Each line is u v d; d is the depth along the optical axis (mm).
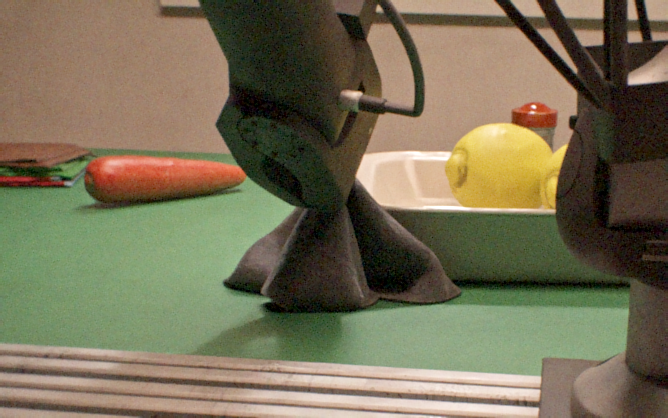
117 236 961
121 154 1337
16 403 530
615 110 427
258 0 601
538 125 1145
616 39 419
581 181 460
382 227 796
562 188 471
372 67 737
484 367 676
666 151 436
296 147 693
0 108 1752
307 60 650
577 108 495
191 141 1718
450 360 686
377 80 748
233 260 895
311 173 715
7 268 859
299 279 767
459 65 1633
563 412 509
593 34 1596
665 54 462
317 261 772
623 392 482
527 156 958
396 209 817
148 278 841
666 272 462
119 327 732
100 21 1697
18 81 1737
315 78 664
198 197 1117
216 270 866
